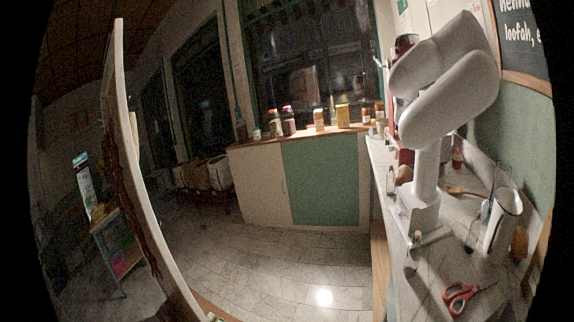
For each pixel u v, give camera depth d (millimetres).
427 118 241
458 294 175
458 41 180
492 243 147
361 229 1545
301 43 12036
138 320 806
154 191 4087
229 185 2493
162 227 2303
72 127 1381
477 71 120
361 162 1376
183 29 2399
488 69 100
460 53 189
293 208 1760
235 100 2362
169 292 836
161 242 505
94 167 2312
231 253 1694
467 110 156
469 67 134
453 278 218
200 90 13014
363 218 1506
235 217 2308
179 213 2668
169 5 2277
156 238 485
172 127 3162
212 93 14441
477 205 320
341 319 914
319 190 1594
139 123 4005
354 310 940
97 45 1368
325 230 1732
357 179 1430
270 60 13271
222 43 2211
